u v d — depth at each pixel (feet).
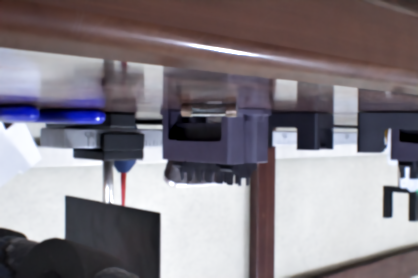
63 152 2.950
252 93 0.783
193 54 0.475
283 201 4.285
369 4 0.638
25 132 2.120
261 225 3.992
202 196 3.707
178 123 1.459
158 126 3.446
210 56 0.488
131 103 1.124
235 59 0.509
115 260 0.383
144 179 3.379
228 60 0.505
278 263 4.256
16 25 0.366
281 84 0.628
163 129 1.450
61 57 0.417
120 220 1.870
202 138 1.394
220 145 1.303
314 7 0.567
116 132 1.860
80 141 1.768
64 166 3.013
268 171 4.035
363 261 5.079
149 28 0.429
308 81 0.598
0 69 0.507
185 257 3.614
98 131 1.813
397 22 0.682
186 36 0.456
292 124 1.506
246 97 0.876
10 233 0.389
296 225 4.399
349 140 2.811
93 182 3.137
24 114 1.213
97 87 0.709
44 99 1.014
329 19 0.585
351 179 4.923
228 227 3.879
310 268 4.533
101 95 0.873
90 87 0.710
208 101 1.010
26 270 0.351
